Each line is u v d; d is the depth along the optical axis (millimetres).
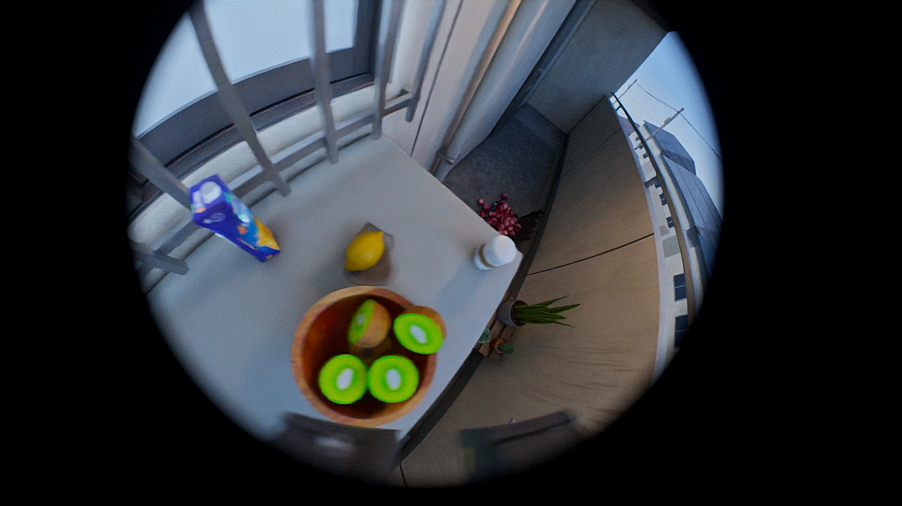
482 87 659
